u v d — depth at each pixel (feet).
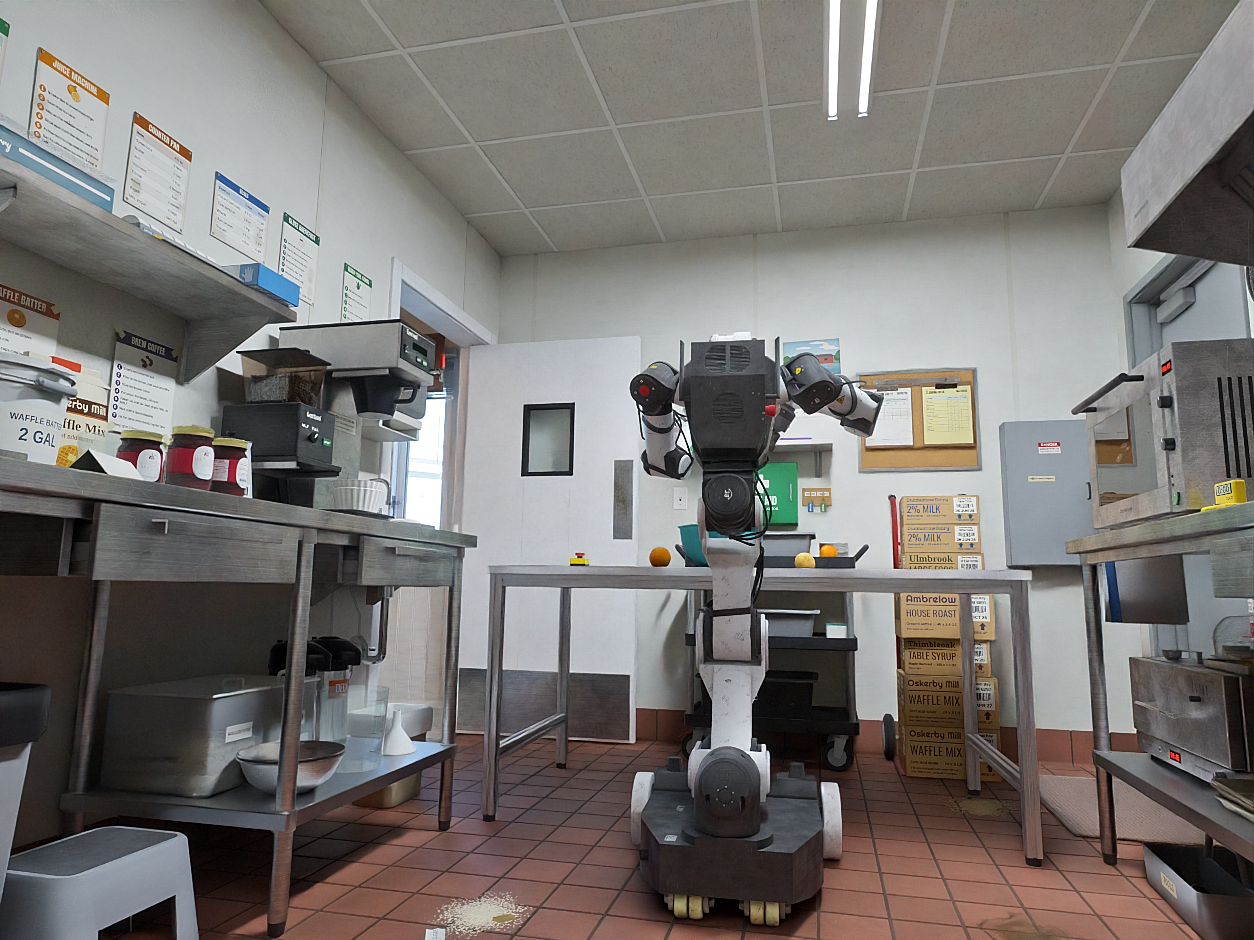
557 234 14.054
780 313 13.616
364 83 9.916
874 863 7.271
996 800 9.580
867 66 9.026
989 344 12.745
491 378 14.066
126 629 6.771
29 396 4.879
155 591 7.073
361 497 7.520
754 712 11.418
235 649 8.022
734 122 10.614
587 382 13.632
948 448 12.633
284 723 5.732
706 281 14.010
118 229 5.610
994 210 12.923
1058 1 8.365
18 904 4.584
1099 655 7.569
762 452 7.132
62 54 6.297
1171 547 5.845
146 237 5.842
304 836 7.806
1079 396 12.322
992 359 12.701
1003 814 8.968
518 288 14.849
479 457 13.898
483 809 8.398
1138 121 10.450
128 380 6.809
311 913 5.965
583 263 14.614
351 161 10.211
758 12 8.593
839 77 9.416
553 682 13.003
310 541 5.932
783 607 12.896
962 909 6.236
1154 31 8.786
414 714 9.143
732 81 9.763
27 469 3.727
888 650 12.431
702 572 8.244
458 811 8.740
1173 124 6.518
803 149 11.236
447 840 7.738
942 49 9.115
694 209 13.052
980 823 8.600
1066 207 12.775
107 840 5.288
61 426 5.168
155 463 5.249
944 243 13.142
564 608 11.247
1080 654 11.804
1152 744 7.028
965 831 8.316
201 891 6.356
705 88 9.907
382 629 9.463
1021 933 5.804
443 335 13.845
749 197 12.625
